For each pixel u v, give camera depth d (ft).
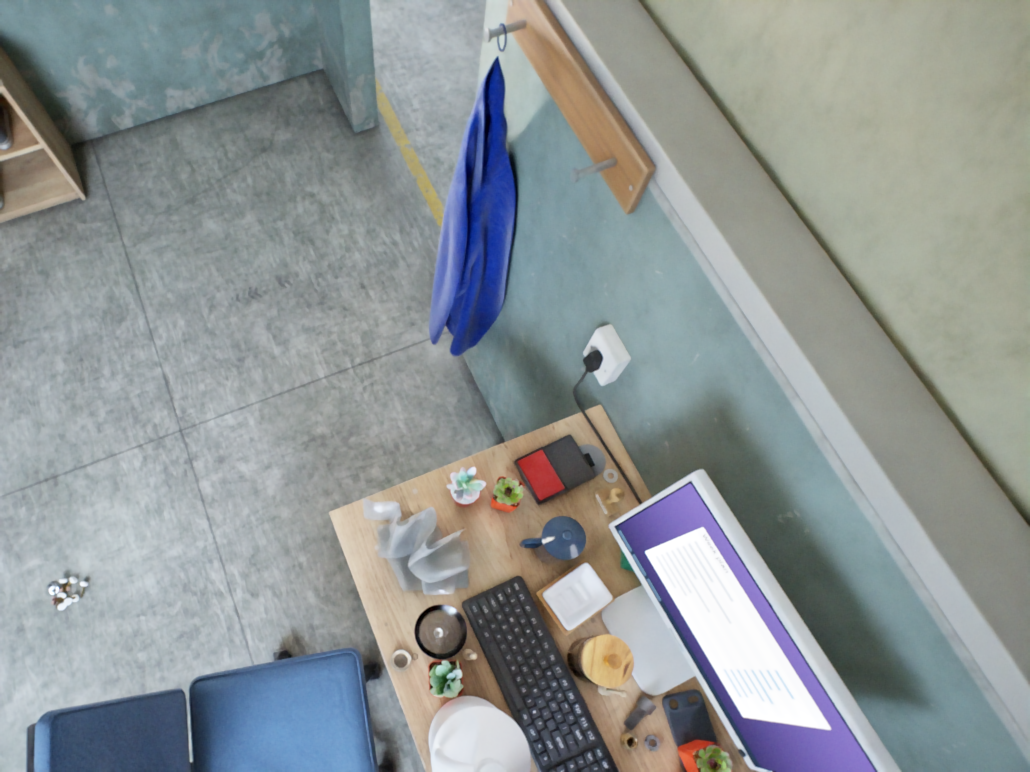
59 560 5.870
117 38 6.593
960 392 2.027
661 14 2.645
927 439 2.008
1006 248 1.749
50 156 6.570
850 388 2.067
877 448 1.998
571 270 3.480
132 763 3.224
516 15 2.933
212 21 6.815
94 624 5.680
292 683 4.055
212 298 6.787
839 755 2.115
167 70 7.110
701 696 3.176
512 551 3.457
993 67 1.623
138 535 5.944
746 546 2.176
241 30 7.028
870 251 2.142
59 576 5.821
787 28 2.126
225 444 6.240
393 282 6.845
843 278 2.204
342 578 5.806
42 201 7.027
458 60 7.903
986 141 1.699
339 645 5.613
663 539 2.638
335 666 4.111
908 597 2.063
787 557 2.596
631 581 3.402
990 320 1.859
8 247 7.010
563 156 3.104
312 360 6.539
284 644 5.618
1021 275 1.739
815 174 2.233
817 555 2.414
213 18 6.791
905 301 2.089
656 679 3.201
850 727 2.008
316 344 6.600
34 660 5.581
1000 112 1.644
